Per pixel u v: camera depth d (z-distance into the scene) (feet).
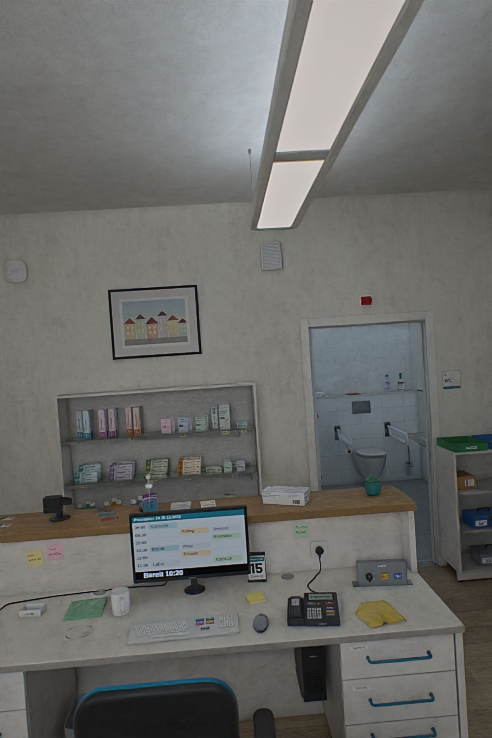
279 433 13.691
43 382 13.402
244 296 13.563
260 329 13.602
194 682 4.361
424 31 6.622
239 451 13.615
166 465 13.275
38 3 5.652
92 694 4.305
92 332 13.423
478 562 13.152
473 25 6.563
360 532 8.534
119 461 13.491
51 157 9.828
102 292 13.408
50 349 13.389
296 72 4.702
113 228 13.380
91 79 7.228
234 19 6.138
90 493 13.480
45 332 13.373
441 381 13.838
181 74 7.252
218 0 5.792
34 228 13.297
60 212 13.314
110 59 6.782
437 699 6.625
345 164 11.241
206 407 13.551
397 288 13.727
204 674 8.484
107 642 6.695
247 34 6.443
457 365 13.845
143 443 13.505
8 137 8.862
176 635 6.674
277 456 13.703
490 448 12.842
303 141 6.265
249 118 8.744
